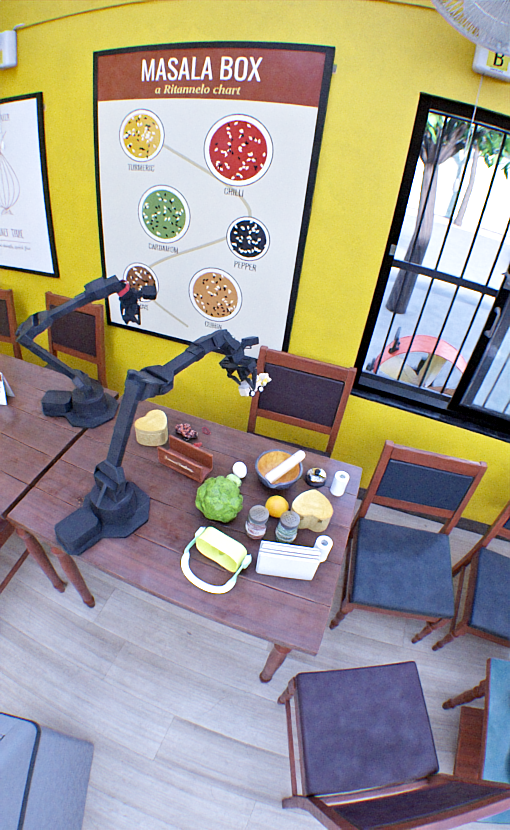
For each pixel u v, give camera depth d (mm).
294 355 1672
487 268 6879
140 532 1081
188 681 1378
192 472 1235
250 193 1399
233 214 1472
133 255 1731
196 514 1153
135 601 1622
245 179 1370
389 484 1554
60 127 1447
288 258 1513
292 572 998
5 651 1331
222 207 1467
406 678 1056
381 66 994
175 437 1293
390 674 1068
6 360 1656
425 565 1481
